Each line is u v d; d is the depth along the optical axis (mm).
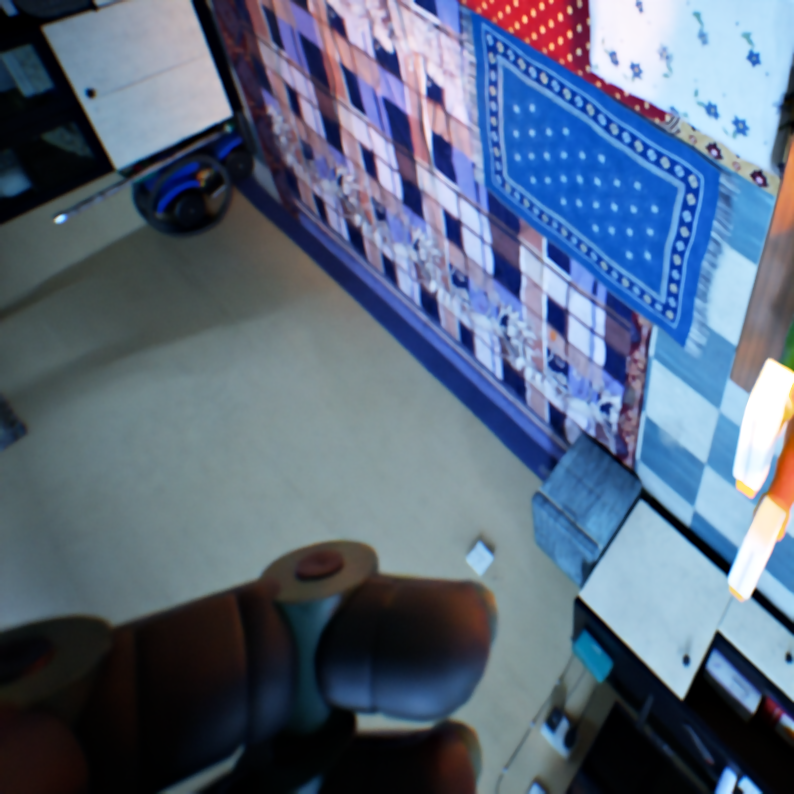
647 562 2498
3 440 2889
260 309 3537
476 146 2302
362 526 2868
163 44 3155
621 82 1021
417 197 2792
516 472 3130
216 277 3635
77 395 3078
